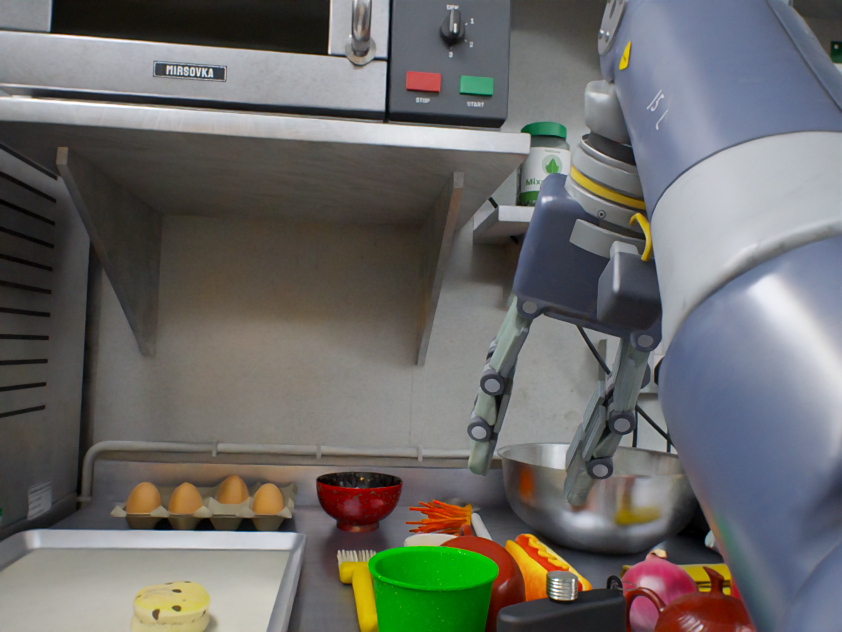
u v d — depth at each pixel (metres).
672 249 0.179
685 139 0.196
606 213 0.324
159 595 0.565
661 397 0.160
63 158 0.713
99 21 0.669
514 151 0.679
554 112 1.139
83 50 0.656
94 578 0.689
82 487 1.036
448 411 1.107
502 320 1.120
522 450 1.006
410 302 1.106
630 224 0.322
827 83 0.190
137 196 0.945
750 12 0.226
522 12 1.138
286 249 1.090
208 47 0.669
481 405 0.402
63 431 0.961
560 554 0.840
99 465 1.023
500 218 0.920
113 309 1.062
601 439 0.392
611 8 0.310
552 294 0.353
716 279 0.151
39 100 0.638
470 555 0.471
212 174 0.806
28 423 0.855
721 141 0.181
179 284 1.072
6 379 0.796
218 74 0.667
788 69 0.194
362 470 1.061
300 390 1.086
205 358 1.073
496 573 0.429
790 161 0.160
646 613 0.572
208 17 0.679
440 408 1.106
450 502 1.038
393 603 0.413
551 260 0.345
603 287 0.293
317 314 1.092
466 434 1.109
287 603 0.595
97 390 1.056
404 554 0.475
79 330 1.004
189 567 0.733
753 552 0.116
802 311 0.123
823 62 0.203
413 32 0.687
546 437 1.122
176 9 0.676
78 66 0.655
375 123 0.667
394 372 1.101
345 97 0.679
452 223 0.801
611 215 0.323
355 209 0.979
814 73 0.194
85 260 1.016
